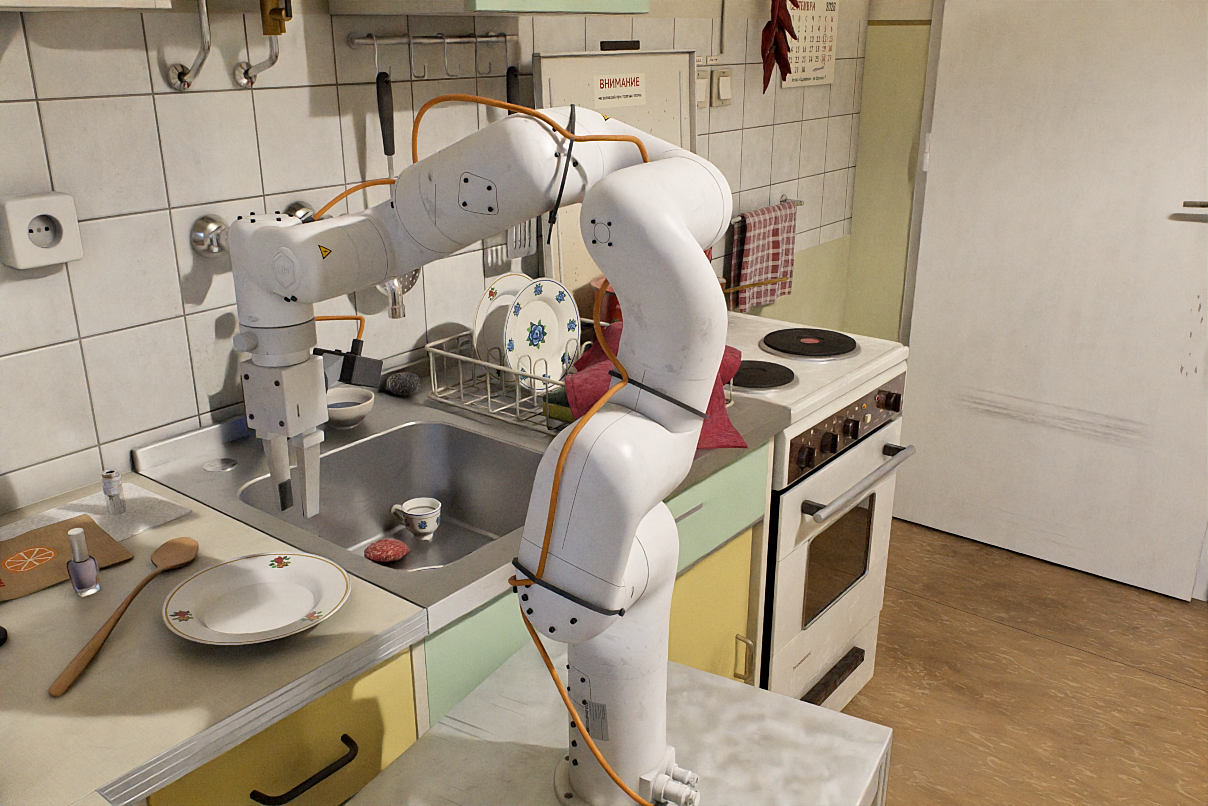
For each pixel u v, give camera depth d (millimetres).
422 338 1844
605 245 786
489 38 1763
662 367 823
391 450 1614
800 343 2043
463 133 1817
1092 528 2856
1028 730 2260
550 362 1773
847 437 1904
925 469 3120
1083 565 2899
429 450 1654
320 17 1545
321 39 1554
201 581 1128
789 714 1146
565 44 1972
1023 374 2860
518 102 1817
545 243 1946
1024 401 2878
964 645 2571
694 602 1686
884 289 3104
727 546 1735
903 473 3169
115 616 1071
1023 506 2961
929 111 2867
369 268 1022
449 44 1750
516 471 1561
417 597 1134
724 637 1798
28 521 1305
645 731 972
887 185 3011
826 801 1017
